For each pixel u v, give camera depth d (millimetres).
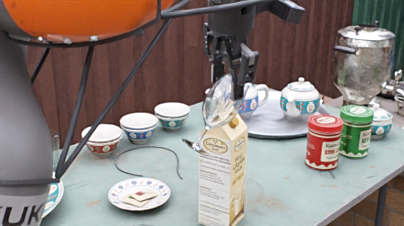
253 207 1152
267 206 1157
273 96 1810
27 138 391
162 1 401
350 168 1329
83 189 1222
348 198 1191
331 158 1302
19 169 381
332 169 1317
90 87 2078
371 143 1473
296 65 3045
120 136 1382
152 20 390
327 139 1279
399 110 2105
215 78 916
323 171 1313
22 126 392
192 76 2448
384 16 3646
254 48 2741
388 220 1827
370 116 1338
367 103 1953
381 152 1419
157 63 2295
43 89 1911
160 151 1416
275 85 2976
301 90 1570
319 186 1242
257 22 2688
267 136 1485
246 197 1192
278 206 1157
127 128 1420
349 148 1371
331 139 1280
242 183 1072
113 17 369
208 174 1037
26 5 359
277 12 818
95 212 1130
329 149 1290
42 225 1082
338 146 1304
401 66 4078
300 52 3032
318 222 1099
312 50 3117
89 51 444
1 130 377
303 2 2916
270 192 1214
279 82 2995
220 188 1033
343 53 1871
